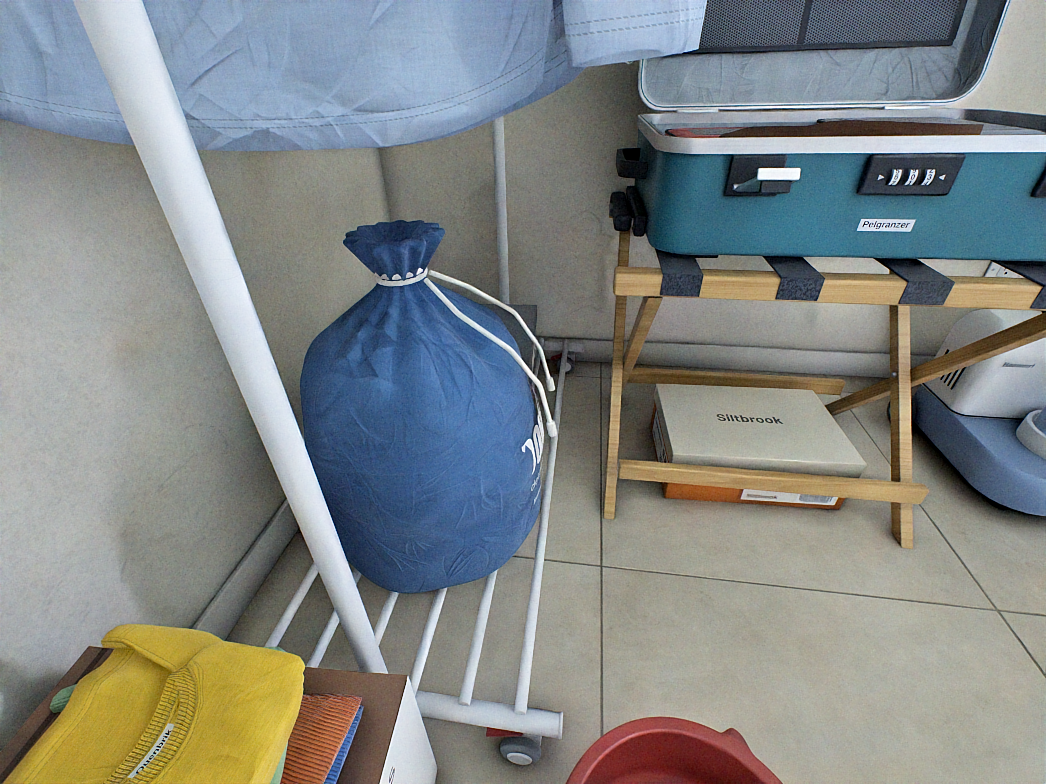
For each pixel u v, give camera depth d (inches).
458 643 27.43
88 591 20.06
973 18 30.77
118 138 12.34
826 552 31.96
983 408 36.93
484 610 24.96
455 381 19.64
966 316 37.76
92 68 11.55
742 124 32.58
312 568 27.30
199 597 26.16
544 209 45.10
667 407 38.11
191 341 24.51
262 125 11.79
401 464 19.83
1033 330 24.55
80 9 7.57
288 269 32.09
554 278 48.85
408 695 17.39
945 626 27.61
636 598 29.51
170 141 8.72
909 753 22.59
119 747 12.75
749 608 28.80
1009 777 21.76
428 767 20.72
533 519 27.22
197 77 11.40
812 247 23.30
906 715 23.91
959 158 20.06
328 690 16.91
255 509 30.33
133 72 8.05
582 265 47.64
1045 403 35.98
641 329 28.68
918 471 38.05
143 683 13.89
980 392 36.28
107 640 14.49
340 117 11.46
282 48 10.82
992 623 27.70
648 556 32.01
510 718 21.14
